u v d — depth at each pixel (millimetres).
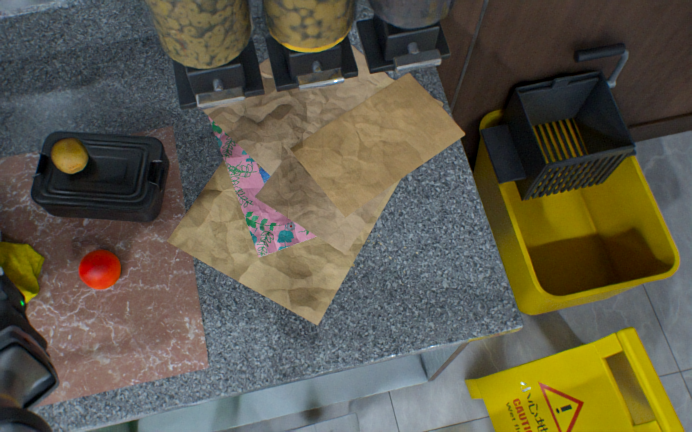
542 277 1788
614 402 1254
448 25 1309
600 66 1598
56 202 929
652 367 1181
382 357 909
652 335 1830
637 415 1425
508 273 1735
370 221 983
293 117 1051
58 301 937
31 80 1081
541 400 1468
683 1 1424
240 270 955
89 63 1094
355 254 963
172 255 964
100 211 940
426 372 1660
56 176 945
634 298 1870
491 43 1401
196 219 985
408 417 1744
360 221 982
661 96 1830
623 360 1353
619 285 1504
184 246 968
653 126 1980
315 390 1655
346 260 960
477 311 933
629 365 1316
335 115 1053
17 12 1009
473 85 1543
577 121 1731
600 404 1291
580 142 1720
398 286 947
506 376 1583
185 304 936
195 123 1051
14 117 1054
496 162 1611
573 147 1715
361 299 940
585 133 1702
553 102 1632
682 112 1963
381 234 978
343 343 916
